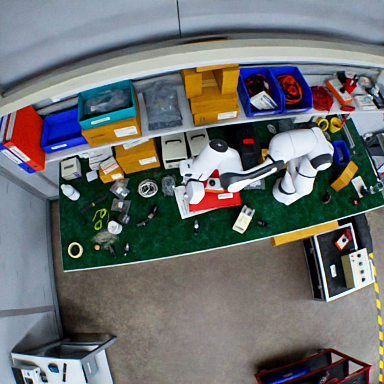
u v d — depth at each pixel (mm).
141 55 587
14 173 1835
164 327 2125
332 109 1247
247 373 1943
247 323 2100
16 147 959
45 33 803
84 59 1023
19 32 739
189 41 978
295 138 899
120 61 585
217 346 2048
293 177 1284
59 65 1007
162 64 607
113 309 2188
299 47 586
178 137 1606
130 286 2251
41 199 2368
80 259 1549
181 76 1079
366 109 1241
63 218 1638
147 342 2084
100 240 1582
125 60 585
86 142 1223
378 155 2443
